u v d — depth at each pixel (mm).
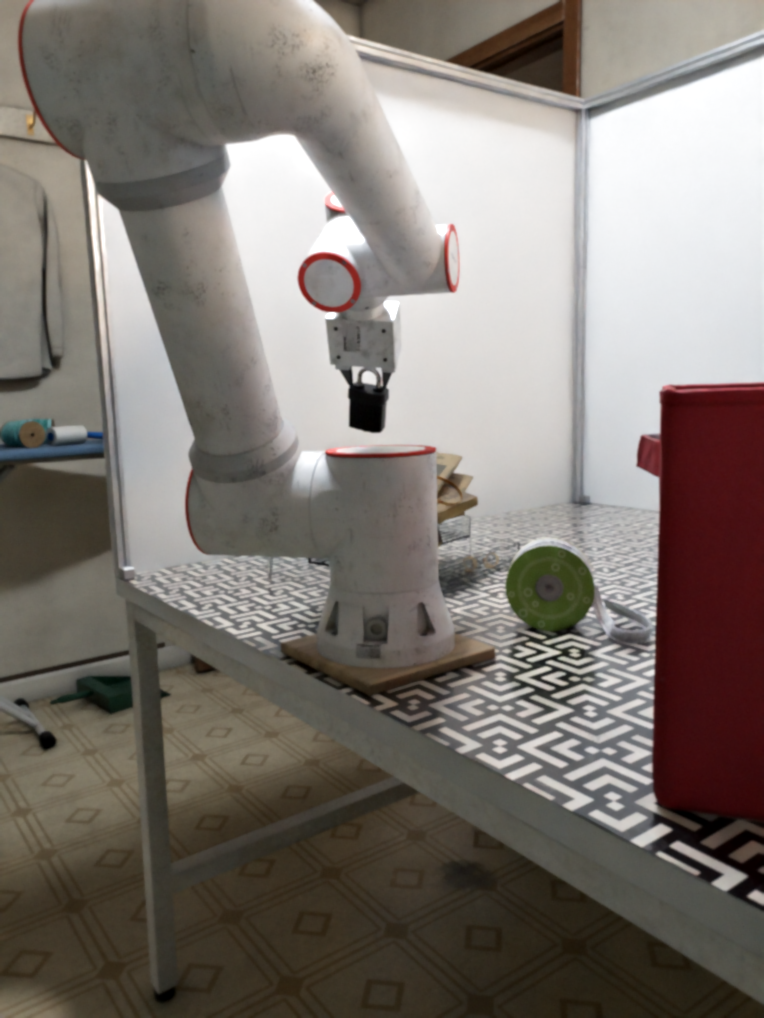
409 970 1443
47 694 2765
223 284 728
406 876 1711
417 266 930
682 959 1457
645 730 687
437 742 677
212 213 699
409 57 1516
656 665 550
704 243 1625
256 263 1394
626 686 784
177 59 592
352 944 1512
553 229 1808
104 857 1816
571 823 565
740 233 1565
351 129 671
